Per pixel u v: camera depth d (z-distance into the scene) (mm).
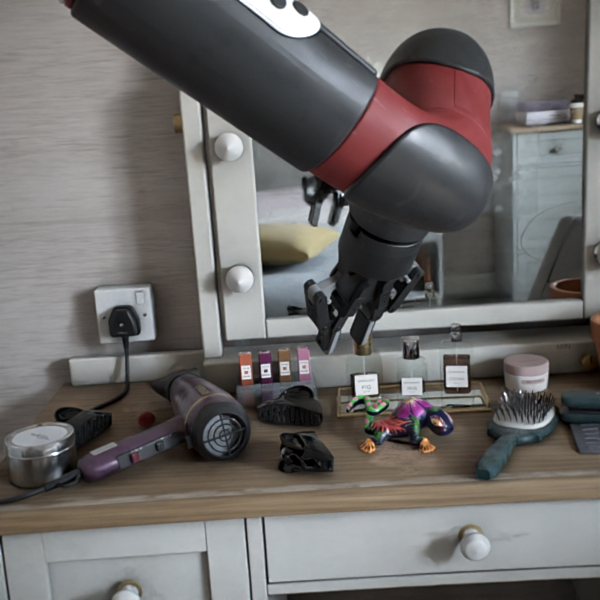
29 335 1466
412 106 616
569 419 1160
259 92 572
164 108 1387
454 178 627
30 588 1062
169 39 553
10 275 1444
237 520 1046
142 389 1413
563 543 1056
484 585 1577
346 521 1047
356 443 1152
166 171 1409
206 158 1332
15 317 1459
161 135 1396
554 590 1581
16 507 1038
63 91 1380
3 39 1362
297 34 569
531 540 1055
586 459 1069
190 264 1443
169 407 1325
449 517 1048
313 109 581
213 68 563
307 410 1204
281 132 592
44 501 1048
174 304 1457
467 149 631
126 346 1418
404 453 1113
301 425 1218
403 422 1128
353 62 589
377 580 1066
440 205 636
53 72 1374
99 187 1413
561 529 1052
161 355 1437
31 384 1485
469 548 1019
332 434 1186
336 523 1048
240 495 1028
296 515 1045
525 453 1094
